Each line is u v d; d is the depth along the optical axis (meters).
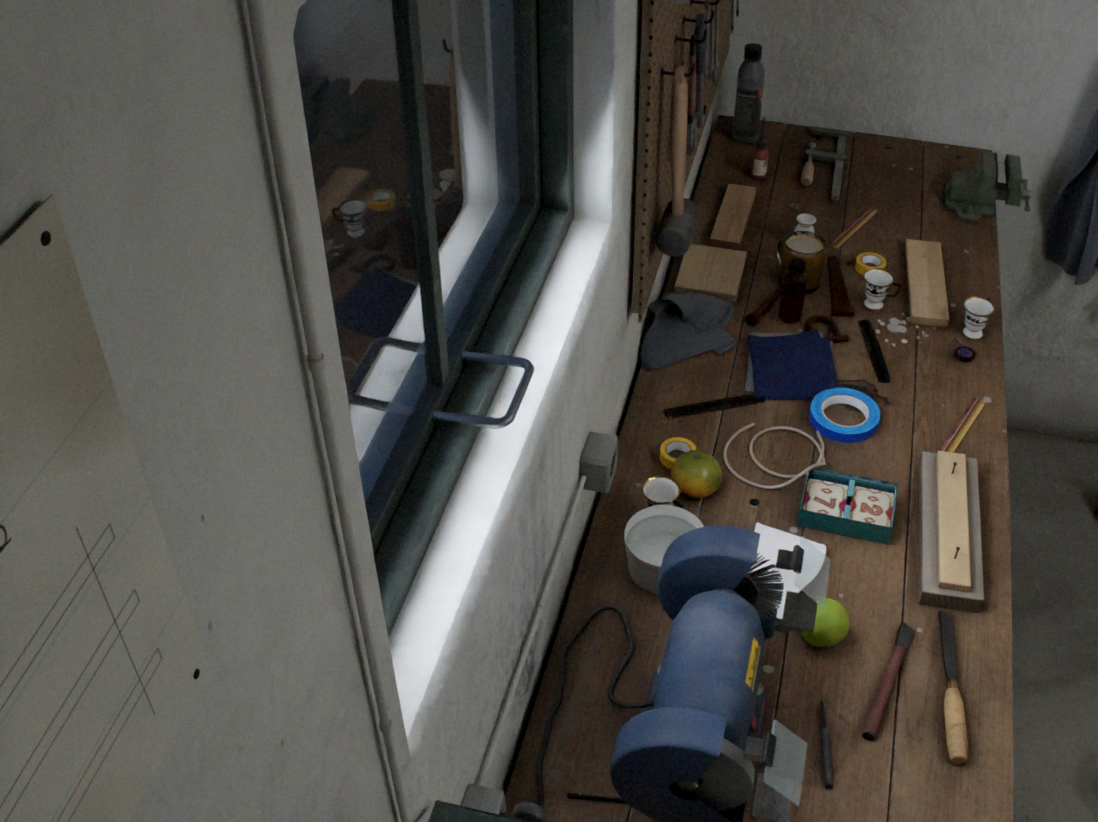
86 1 0.448
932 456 1.928
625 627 1.717
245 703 0.707
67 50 0.442
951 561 1.741
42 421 0.457
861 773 1.534
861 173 2.643
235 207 0.599
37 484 0.459
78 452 0.485
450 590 1.243
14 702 0.463
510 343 1.504
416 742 1.116
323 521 0.790
